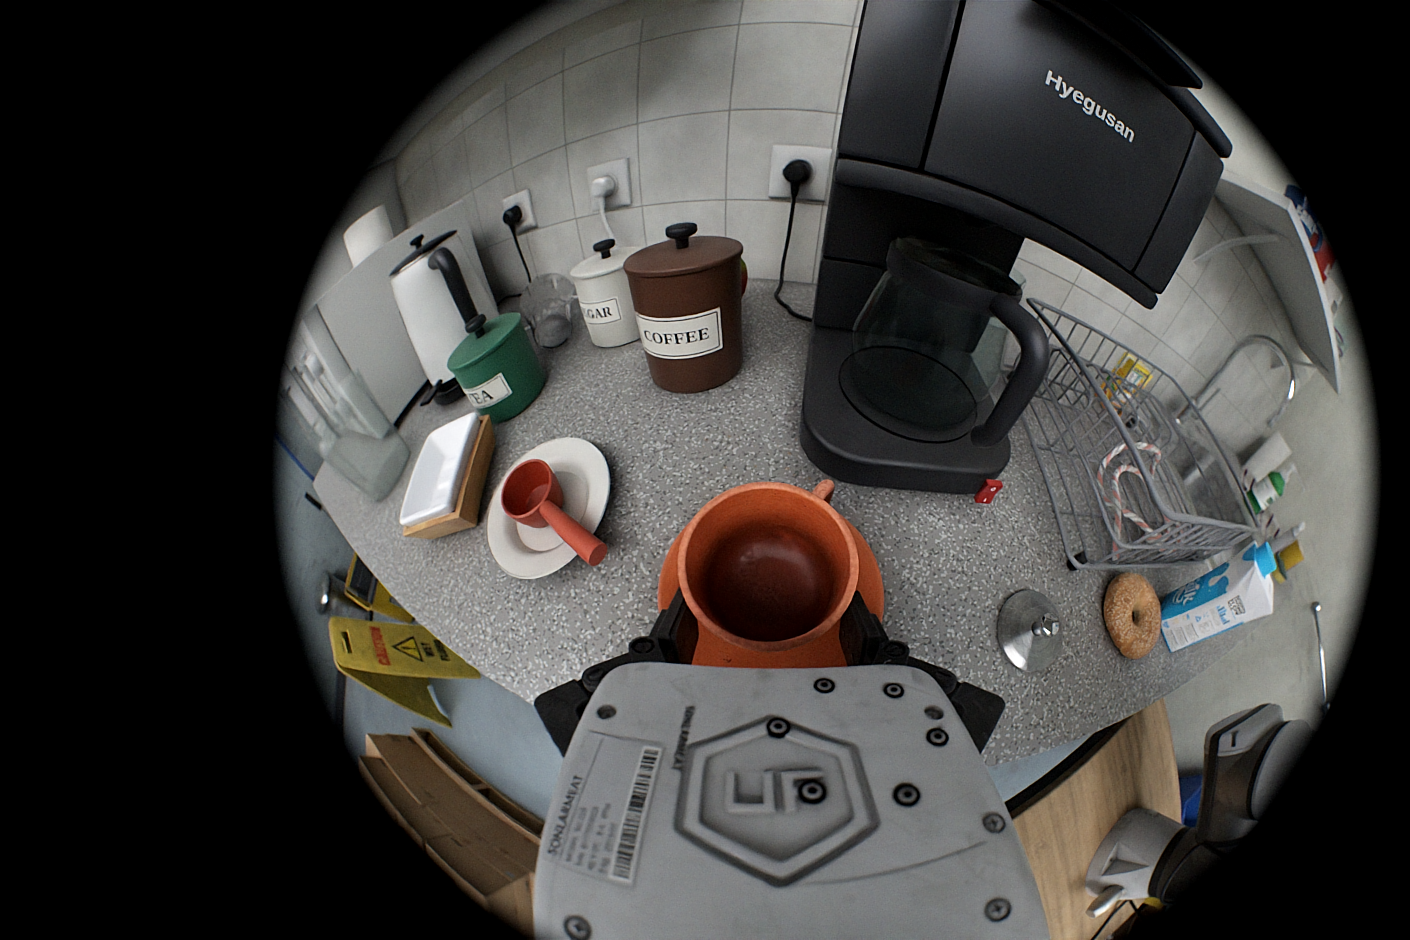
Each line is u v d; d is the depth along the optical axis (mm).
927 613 208
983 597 219
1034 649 188
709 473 251
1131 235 80
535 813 378
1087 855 97
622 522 215
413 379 221
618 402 283
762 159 313
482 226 282
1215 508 470
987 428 190
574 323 367
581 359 318
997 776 720
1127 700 163
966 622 206
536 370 264
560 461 221
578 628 164
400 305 123
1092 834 115
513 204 269
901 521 249
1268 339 193
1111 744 181
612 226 374
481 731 481
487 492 200
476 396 204
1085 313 440
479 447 191
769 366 338
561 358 317
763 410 298
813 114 254
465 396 261
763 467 261
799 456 272
